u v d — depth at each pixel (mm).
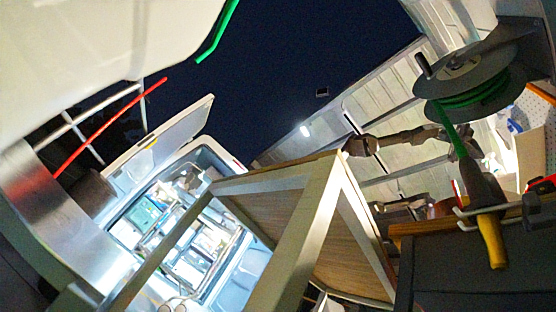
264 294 136
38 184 128
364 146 642
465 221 277
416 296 313
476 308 228
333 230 400
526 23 183
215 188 500
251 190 386
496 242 124
